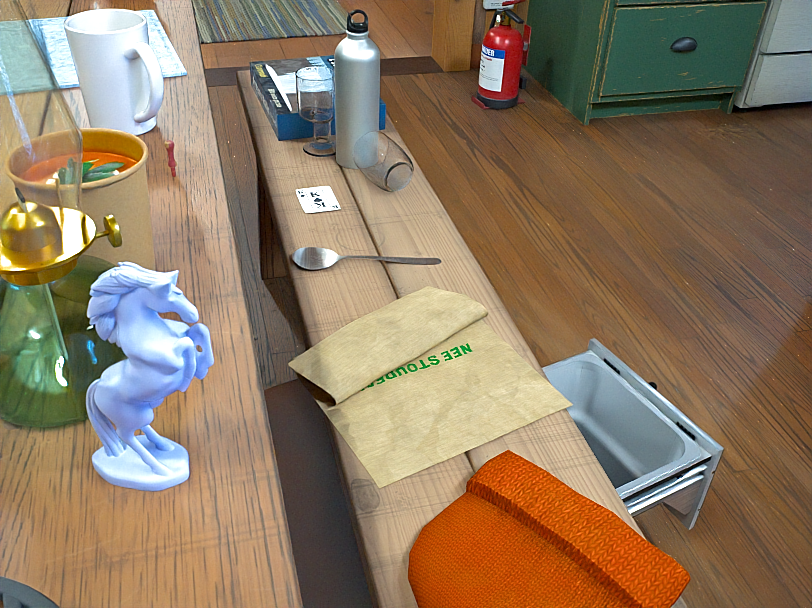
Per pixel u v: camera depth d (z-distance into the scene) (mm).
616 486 1291
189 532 442
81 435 498
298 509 1041
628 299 1955
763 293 1996
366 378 987
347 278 1193
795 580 1321
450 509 832
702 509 1434
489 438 935
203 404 524
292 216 1335
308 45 3376
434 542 792
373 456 906
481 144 2644
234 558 430
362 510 845
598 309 1916
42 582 414
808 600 1291
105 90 808
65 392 529
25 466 477
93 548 432
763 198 2405
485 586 749
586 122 2794
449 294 1135
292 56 3261
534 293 1961
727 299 1969
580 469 903
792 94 2870
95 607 404
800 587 1310
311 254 1233
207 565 426
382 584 774
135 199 584
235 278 642
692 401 1665
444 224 1332
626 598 742
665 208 2333
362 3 3900
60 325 586
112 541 436
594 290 1981
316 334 1083
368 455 907
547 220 2253
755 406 1659
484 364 1037
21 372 543
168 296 394
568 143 2673
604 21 2575
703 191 2428
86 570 421
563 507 805
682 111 2932
